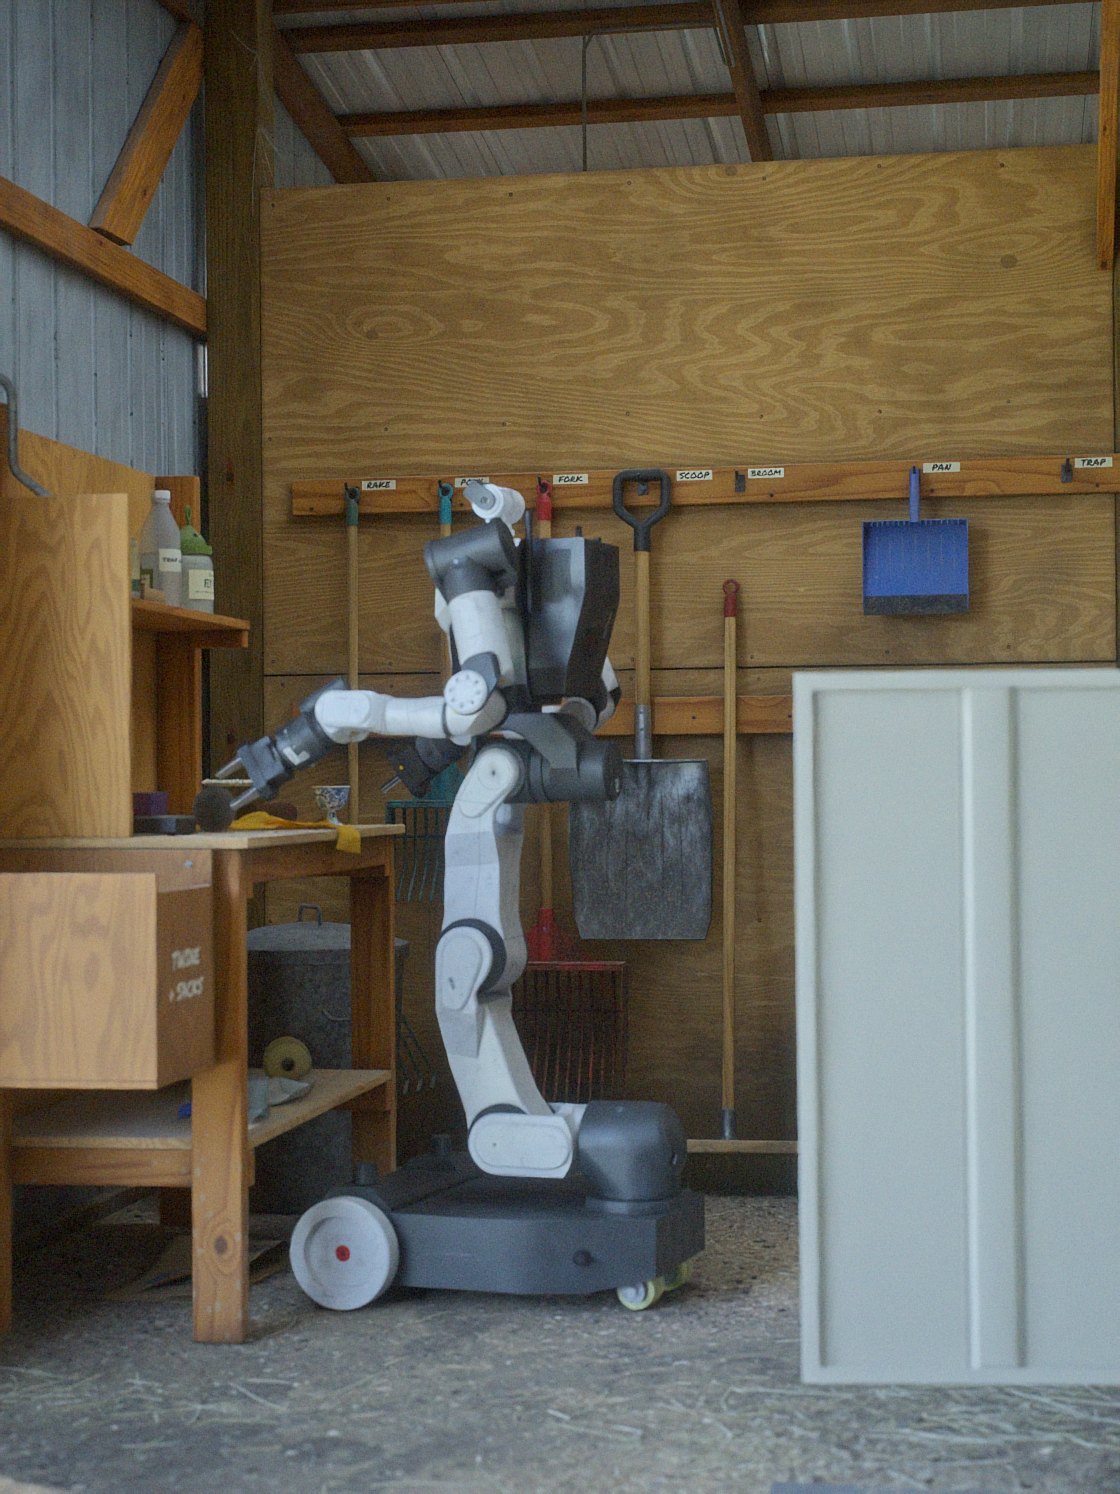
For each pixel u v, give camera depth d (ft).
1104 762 10.421
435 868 19.405
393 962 17.028
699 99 23.715
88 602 13.710
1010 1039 10.387
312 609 19.870
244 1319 13.597
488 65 23.188
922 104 23.597
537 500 19.418
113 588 13.685
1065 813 10.425
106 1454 11.400
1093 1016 10.407
